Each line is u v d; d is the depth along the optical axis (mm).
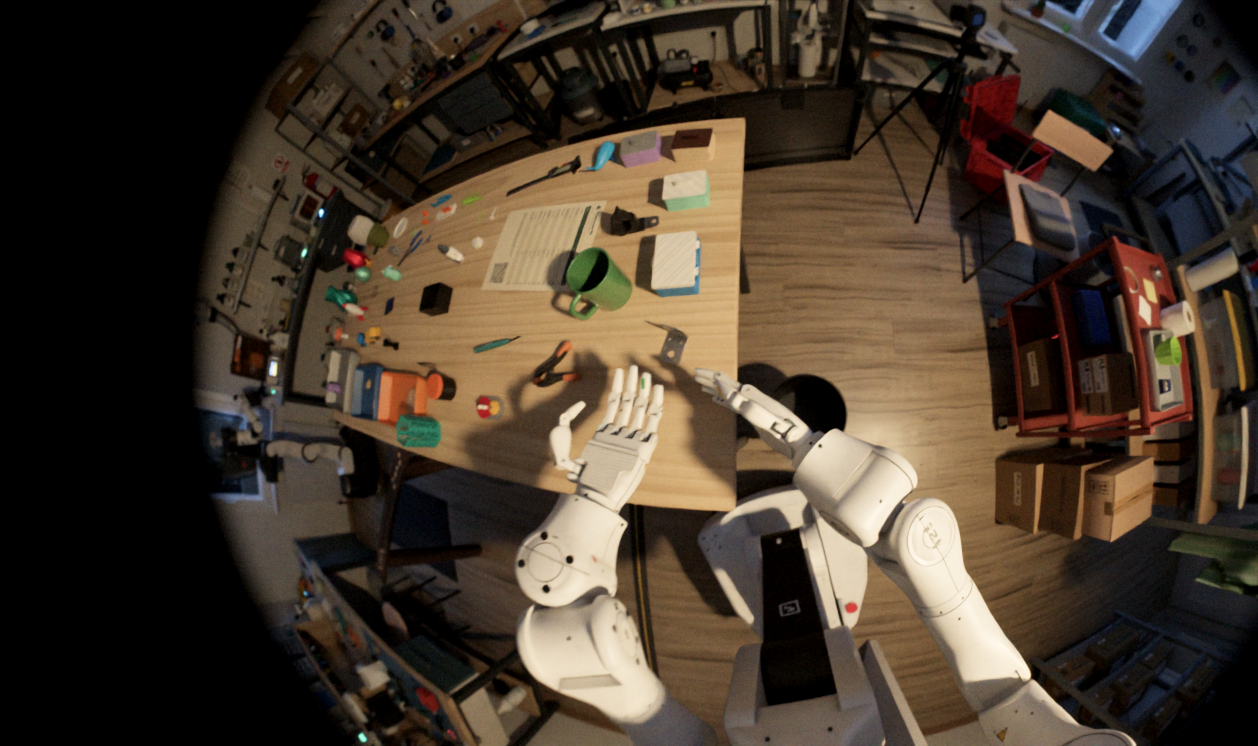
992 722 160
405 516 1283
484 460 500
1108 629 864
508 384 531
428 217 655
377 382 513
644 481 490
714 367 524
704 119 1268
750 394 393
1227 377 457
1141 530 1093
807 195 1609
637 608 1210
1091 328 838
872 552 343
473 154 1643
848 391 1398
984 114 1358
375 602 871
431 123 1568
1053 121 770
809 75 1628
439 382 485
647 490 486
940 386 1385
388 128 990
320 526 846
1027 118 1782
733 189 594
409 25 616
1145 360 556
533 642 166
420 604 1132
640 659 213
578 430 509
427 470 799
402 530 1258
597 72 1715
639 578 1240
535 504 1325
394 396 533
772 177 1642
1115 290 904
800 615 499
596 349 538
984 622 257
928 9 1037
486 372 538
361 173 1229
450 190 669
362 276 591
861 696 255
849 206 1589
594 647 178
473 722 460
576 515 259
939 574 270
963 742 753
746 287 1428
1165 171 1218
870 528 286
